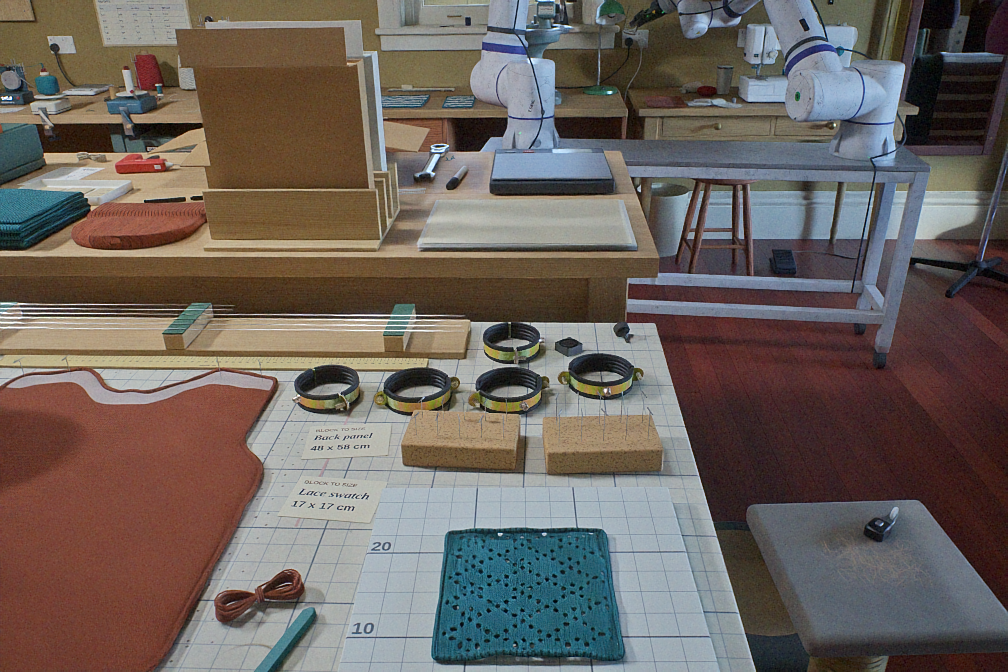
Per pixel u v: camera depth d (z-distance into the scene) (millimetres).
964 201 3810
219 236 1275
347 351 1126
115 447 927
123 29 3642
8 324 1215
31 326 1215
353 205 1241
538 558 726
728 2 3102
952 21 3461
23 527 799
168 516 809
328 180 1241
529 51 3164
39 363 1119
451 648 630
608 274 1216
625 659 622
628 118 3725
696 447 2311
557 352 1138
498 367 1100
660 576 703
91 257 1242
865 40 3526
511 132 2631
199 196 1505
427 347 1132
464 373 1086
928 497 2088
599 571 699
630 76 3640
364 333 1176
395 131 1631
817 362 2769
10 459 907
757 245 3854
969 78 3562
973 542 1929
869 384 2626
